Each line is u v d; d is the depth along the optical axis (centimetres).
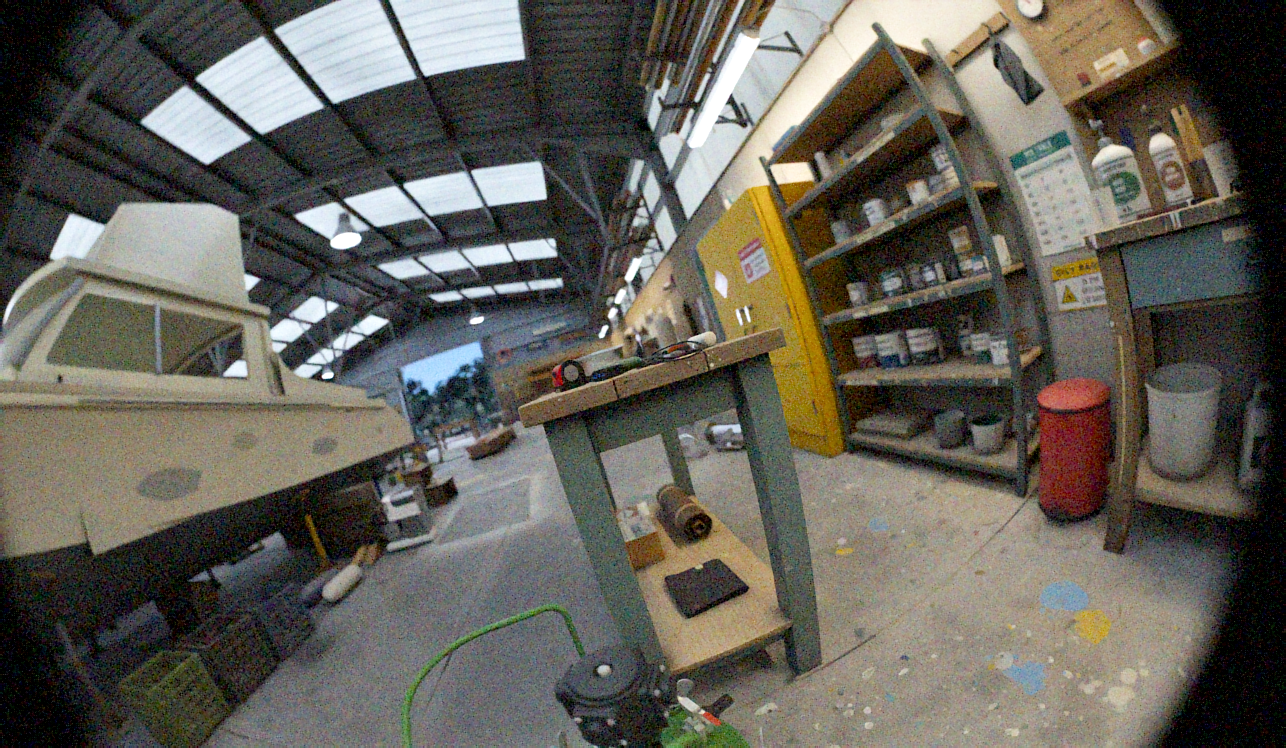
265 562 274.0
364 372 1592.6
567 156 603.8
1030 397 103.0
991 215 101.3
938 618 66.1
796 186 208.6
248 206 425.6
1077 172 54.4
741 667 83.8
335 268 817.6
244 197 424.4
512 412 1645.5
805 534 72.2
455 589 178.8
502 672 104.7
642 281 796.9
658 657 68.5
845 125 155.2
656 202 554.4
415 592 181.0
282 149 364.2
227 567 264.1
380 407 385.7
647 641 68.3
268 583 212.1
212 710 52.2
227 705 61.0
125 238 91.2
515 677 101.2
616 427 70.9
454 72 349.2
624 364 81.5
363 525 266.1
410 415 1634.9
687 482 178.2
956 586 72.3
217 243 185.8
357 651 120.7
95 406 58.2
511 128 476.7
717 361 67.4
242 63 189.9
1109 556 37.4
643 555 122.7
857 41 122.3
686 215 496.2
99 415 61.0
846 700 58.0
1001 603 55.9
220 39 143.0
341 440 289.7
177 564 113.5
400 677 103.0
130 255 96.3
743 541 156.1
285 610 124.6
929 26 81.6
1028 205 81.4
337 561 255.6
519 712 83.7
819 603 97.5
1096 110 35.0
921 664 56.0
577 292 1696.7
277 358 221.5
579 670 33.4
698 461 301.7
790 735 55.2
